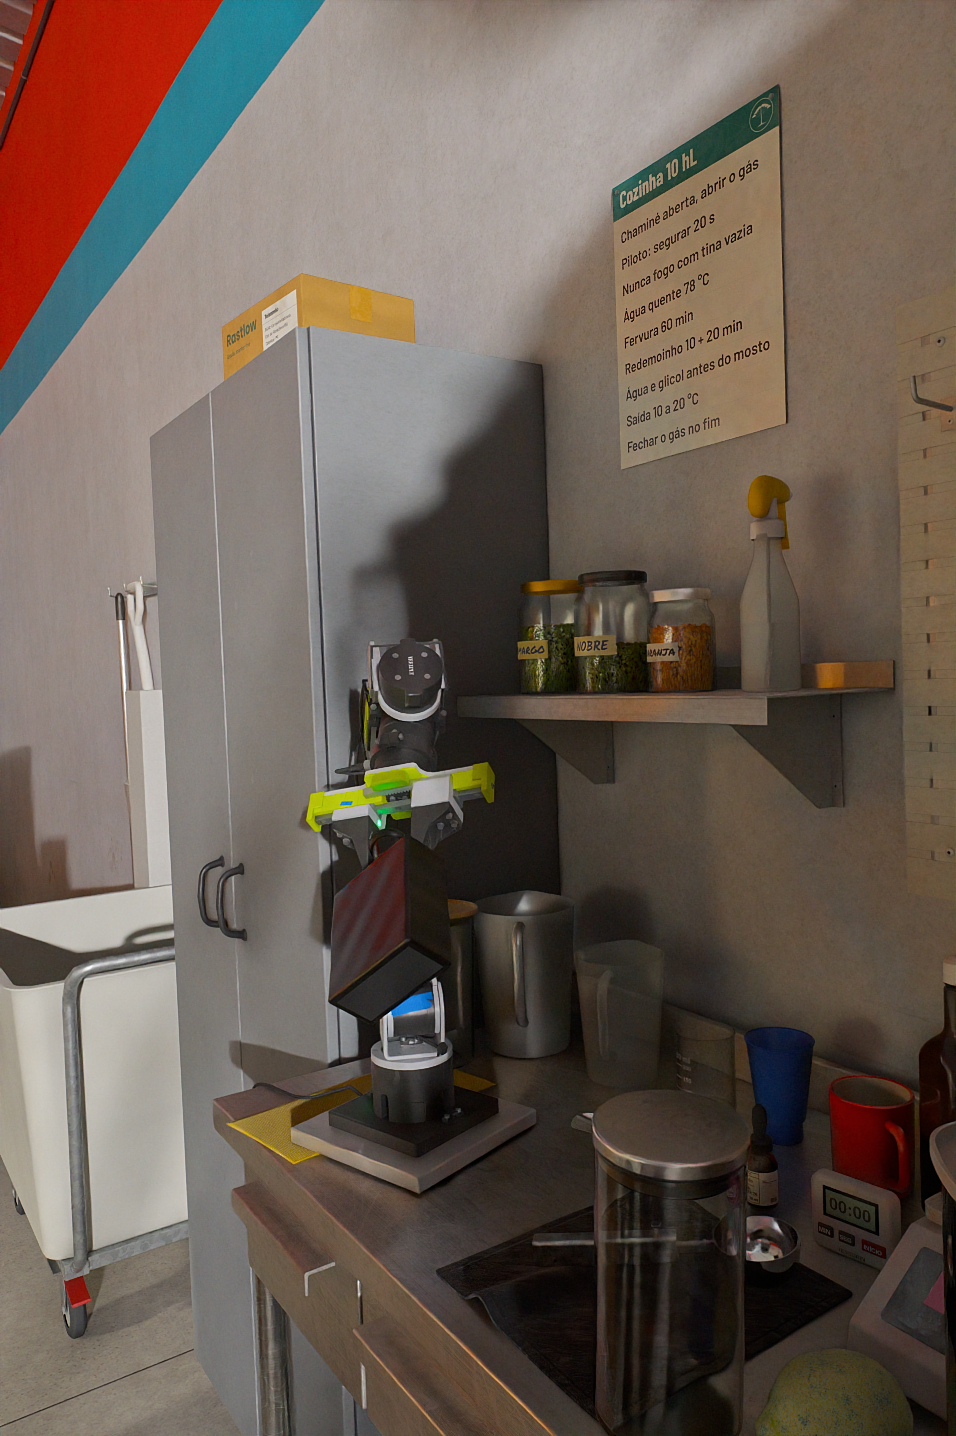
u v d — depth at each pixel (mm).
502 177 1700
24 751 5715
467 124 1777
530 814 1631
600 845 1579
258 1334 1309
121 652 3656
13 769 6052
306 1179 1096
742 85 1273
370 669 1035
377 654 1074
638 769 1498
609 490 1519
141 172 3349
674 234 1377
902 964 1150
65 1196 2198
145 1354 2176
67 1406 2028
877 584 1151
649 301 1423
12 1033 2196
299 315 1640
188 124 2952
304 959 1495
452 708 1548
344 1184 1082
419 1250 953
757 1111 1002
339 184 2189
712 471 1348
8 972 2887
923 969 1128
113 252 3677
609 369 1505
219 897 1669
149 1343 2212
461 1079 1344
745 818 1331
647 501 1453
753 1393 751
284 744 1516
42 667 5163
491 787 968
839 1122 1026
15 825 6097
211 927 1841
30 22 4598
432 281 1899
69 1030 2114
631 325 1456
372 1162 1091
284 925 1553
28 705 5540
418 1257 942
